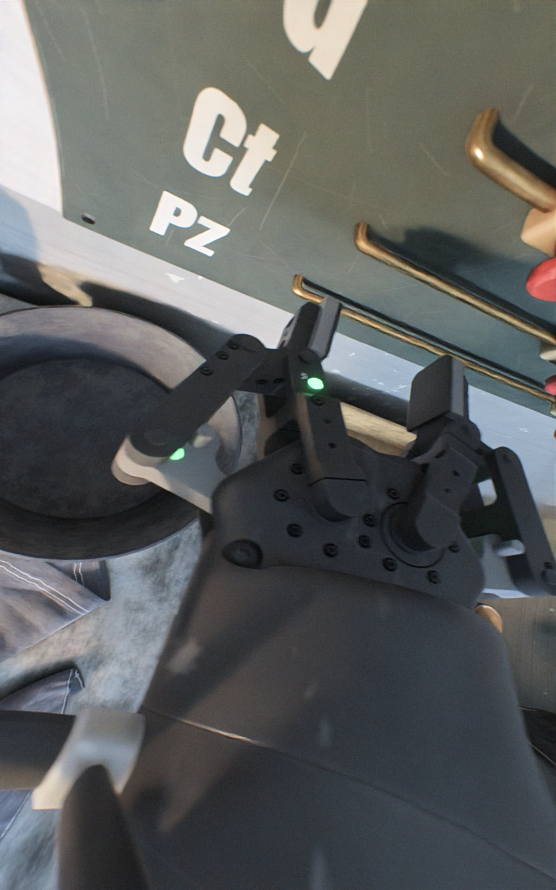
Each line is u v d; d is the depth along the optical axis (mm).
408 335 281
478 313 254
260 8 139
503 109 147
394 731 70
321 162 172
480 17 133
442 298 246
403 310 267
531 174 154
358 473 116
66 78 172
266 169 181
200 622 90
